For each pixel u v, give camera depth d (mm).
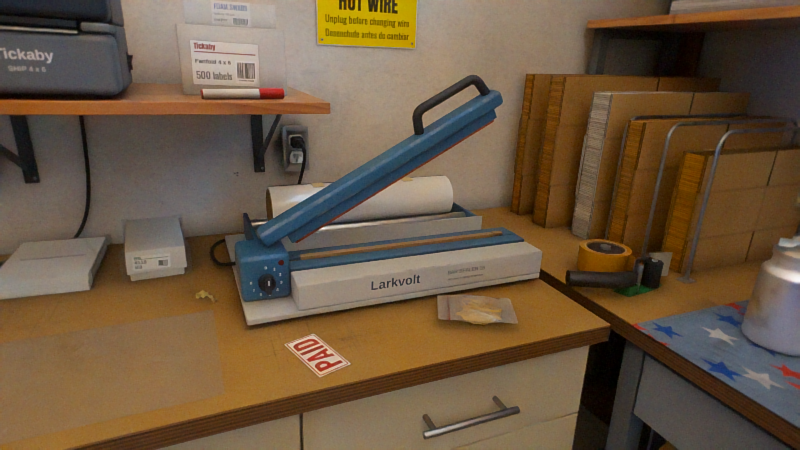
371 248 941
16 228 1054
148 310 845
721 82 1469
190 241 1145
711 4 1114
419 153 901
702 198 1022
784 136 1333
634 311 904
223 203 1198
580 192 1246
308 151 1191
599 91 1250
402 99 1291
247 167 1193
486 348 770
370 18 1193
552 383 890
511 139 1460
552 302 924
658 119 1117
